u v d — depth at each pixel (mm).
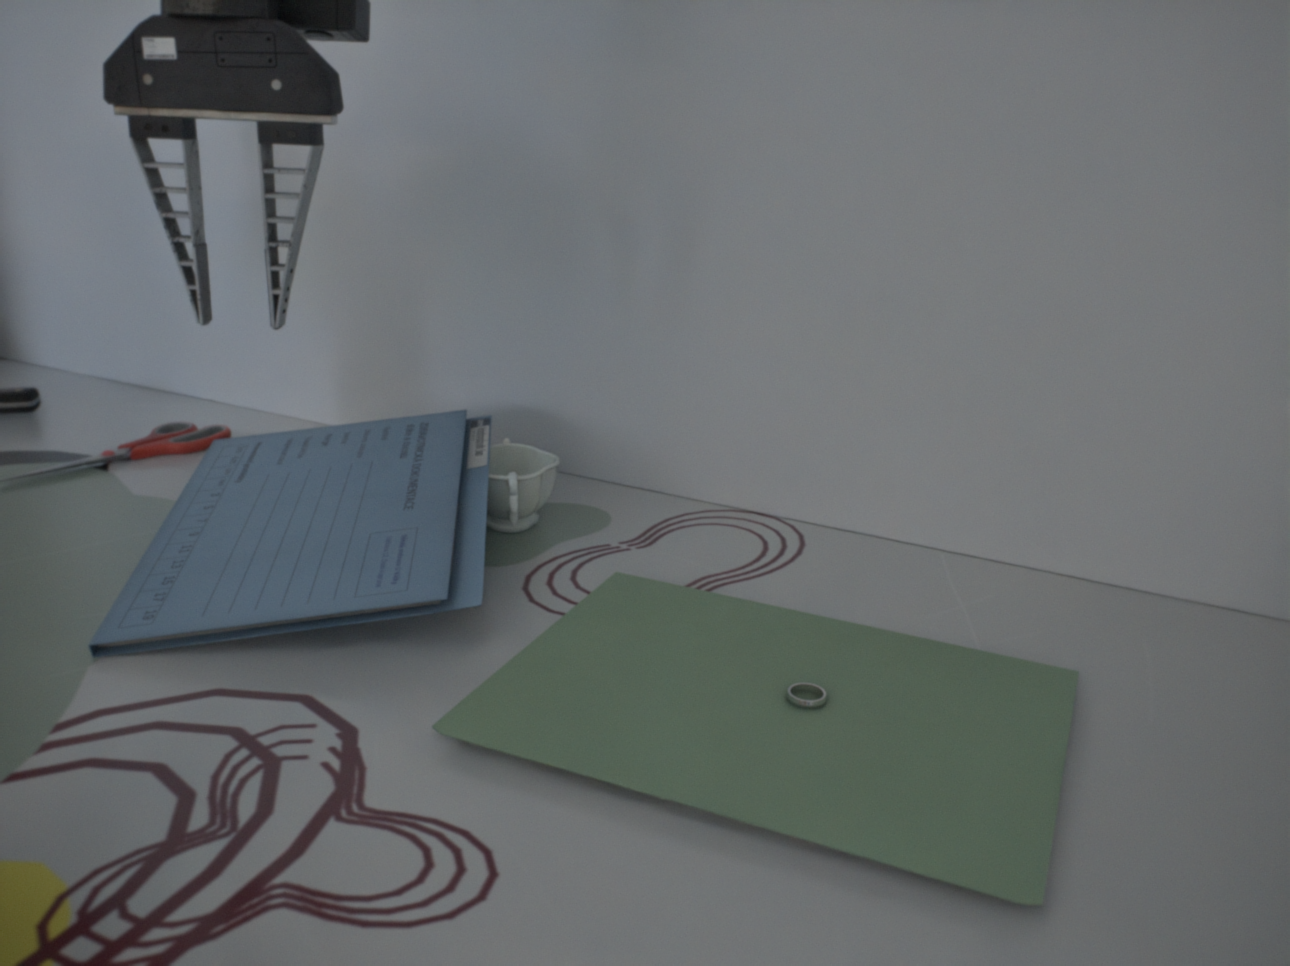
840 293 890
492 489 884
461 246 1037
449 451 903
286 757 597
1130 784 605
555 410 1040
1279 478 785
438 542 765
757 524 949
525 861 525
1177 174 763
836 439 924
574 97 946
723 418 965
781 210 893
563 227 984
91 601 763
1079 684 707
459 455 895
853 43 834
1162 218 774
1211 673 728
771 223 899
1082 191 792
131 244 1229
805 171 876
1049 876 530
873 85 835
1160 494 823
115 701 643
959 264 843
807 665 692
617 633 723
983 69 799
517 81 966
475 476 875
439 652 714
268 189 673
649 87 914
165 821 542
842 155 860
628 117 929
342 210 1087
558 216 984
